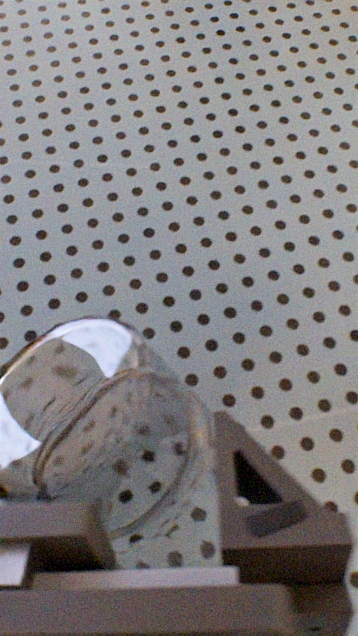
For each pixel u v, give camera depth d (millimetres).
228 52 389
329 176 340
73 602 77
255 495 133
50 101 367
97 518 95
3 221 324
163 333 293
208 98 369
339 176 340
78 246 317
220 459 127
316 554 107
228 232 322
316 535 106
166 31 399
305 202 331
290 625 72
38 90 372
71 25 401
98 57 386
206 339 292
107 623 74
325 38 397
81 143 351
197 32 399
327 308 300
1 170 341
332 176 340
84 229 322
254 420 272
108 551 101
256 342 291
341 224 325
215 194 334
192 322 296
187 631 72
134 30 399
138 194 333
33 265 311
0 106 365
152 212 328
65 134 354
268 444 267
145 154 347
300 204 331
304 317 298
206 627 72
